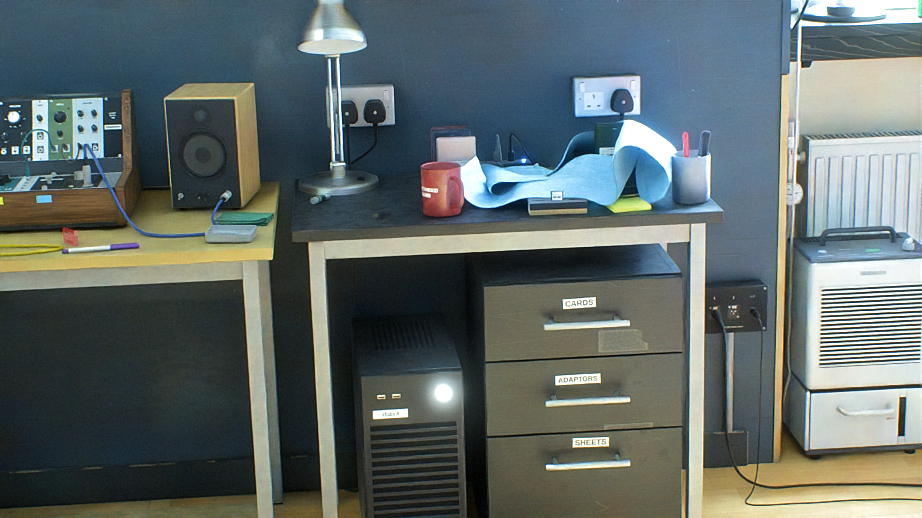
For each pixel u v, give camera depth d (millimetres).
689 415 3441
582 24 3708
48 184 3369
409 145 3747
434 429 3386
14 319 3778
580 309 3347
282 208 3761
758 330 3872
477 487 3702
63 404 3838
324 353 3343
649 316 3362
